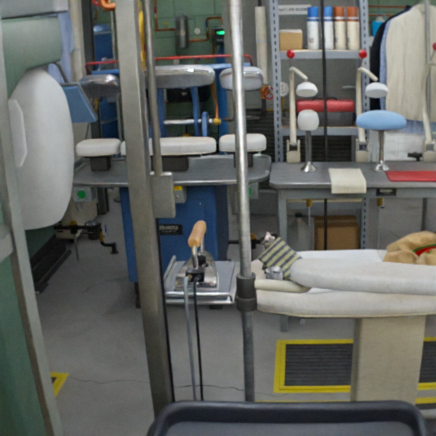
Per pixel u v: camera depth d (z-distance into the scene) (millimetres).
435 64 2972
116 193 5782
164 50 6869
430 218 4707
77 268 4118
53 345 3144
